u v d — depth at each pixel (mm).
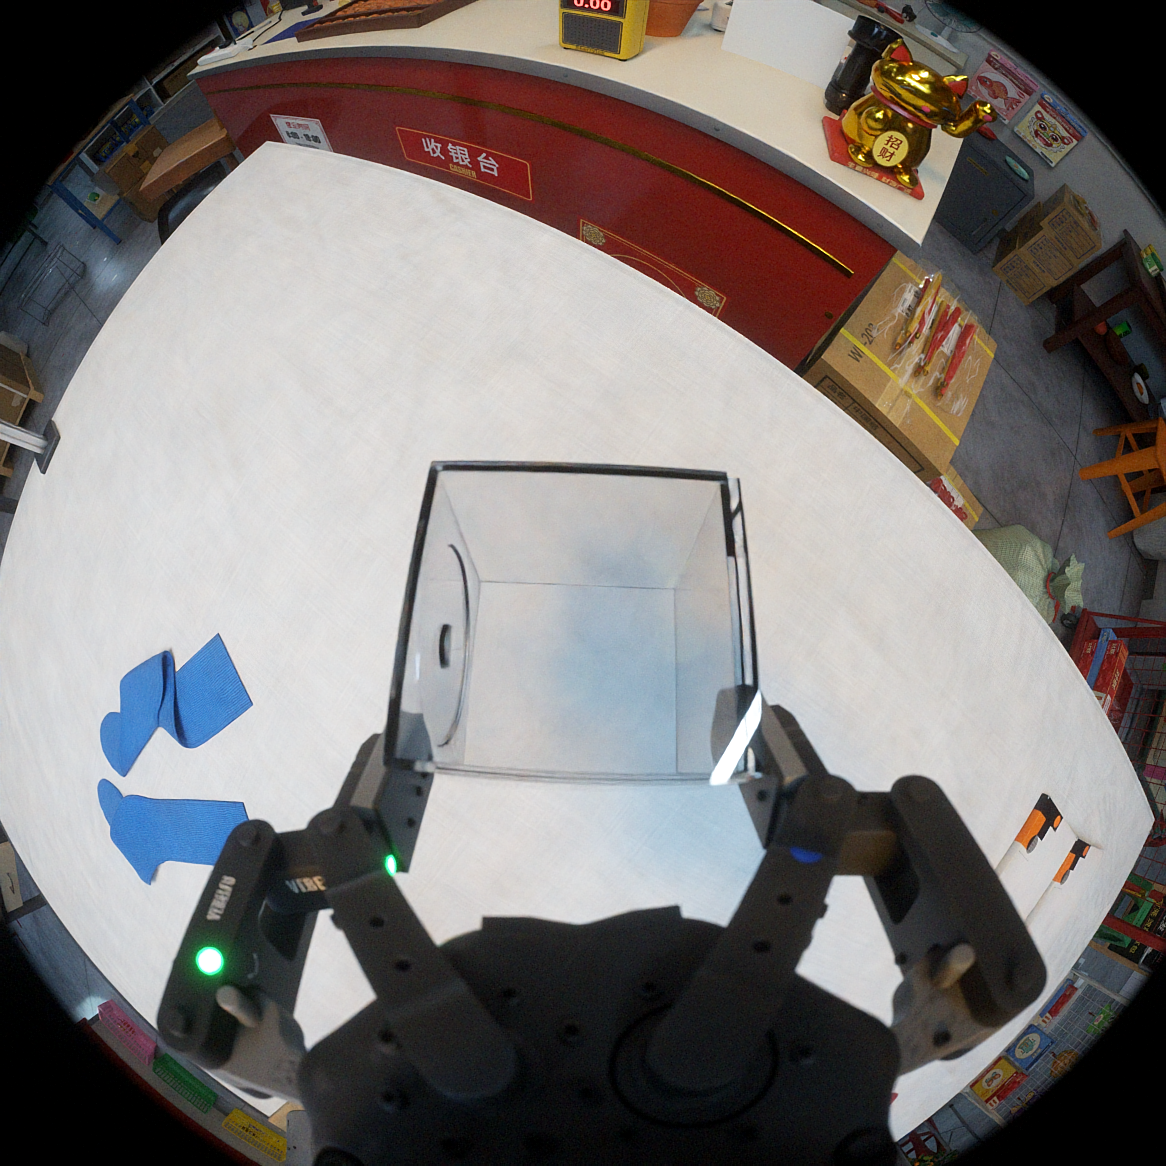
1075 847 382
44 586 372
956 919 52
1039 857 380
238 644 382
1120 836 400
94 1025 715
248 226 409
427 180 417
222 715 374
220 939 53
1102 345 1144
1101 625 1287
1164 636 807
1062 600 776
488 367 405
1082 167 636
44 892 328
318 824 82
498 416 402
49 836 344
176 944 351
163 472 388
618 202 562
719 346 413
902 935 67
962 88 179
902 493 411
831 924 384
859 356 715
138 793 365
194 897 360
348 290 406
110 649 374
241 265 405
